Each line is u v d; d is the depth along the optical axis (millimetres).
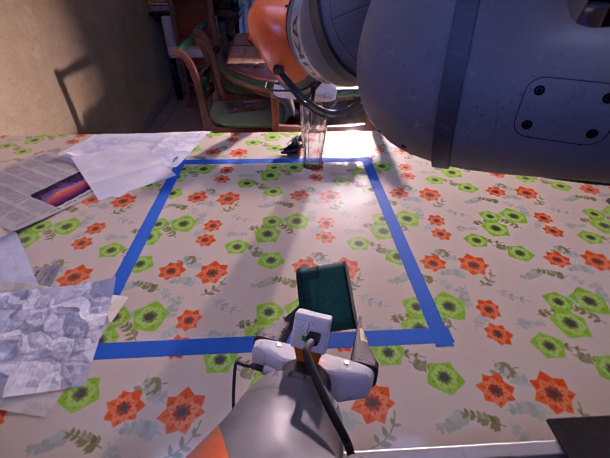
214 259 737
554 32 198
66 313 620
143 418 483
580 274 713
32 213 859
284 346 398
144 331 594
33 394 507
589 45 192
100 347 569
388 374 538
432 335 593
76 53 2030
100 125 2275
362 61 251
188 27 3101
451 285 685
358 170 1050
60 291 660
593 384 528
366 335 592
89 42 2174
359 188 969
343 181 998
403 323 613
